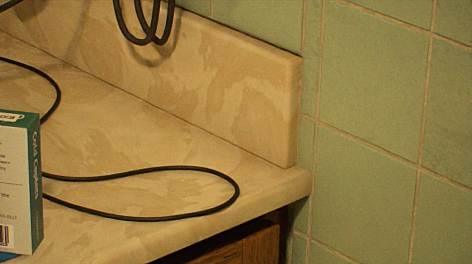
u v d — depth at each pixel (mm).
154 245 1057
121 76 1306
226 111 1204
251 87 1170
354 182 1127
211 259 1124
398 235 1106
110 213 1082
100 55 1322
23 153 983
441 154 1047
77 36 1343
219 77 1198
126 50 1289
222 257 1133
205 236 1095
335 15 1092
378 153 1097
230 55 1179
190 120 1245
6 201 1003
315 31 1113
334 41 1100
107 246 1041
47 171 1154
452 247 1065
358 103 1099
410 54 1044
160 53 1251
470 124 1018
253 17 1164
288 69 1131
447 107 1030
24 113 998
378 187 1108
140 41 1213
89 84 1326
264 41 1174
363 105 1096
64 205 1095
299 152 1168
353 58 1090
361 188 1123
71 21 1343
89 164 1168
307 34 1121
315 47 1118
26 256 1024
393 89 1067
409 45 1042
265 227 1166
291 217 1211
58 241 1047
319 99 1134
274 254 1179
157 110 1275
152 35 1195
